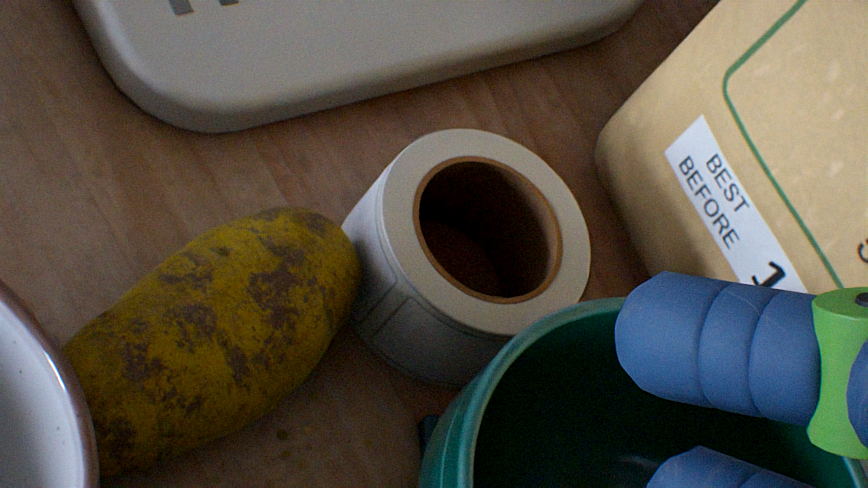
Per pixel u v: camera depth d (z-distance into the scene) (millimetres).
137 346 533
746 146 596
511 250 621
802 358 228
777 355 229
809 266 591
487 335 577
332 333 570
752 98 590
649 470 590
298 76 612
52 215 578
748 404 234
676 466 237
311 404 584
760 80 587
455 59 640
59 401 495
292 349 554
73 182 585
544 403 575
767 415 234
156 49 596
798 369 228
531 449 580
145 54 594
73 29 607
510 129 656
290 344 554
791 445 572
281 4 621
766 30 583
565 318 542
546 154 657
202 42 603
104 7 596
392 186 585
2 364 504
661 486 237
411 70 632
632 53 691
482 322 576
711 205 614
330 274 569
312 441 579
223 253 556
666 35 700
